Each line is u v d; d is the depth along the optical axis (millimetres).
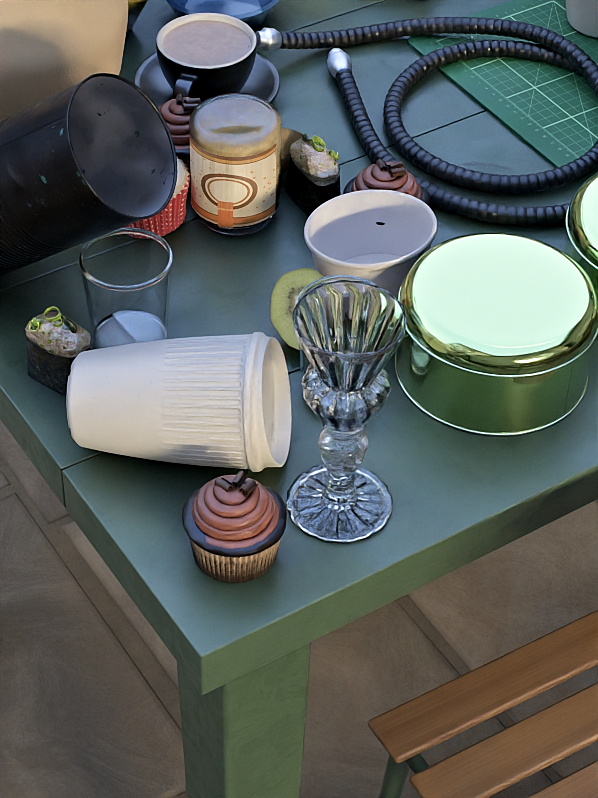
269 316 1323
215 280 1350
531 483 1209
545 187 1428
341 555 1160
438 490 1202
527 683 1449
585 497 1241
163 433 1164
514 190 1424
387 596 1176
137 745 1947
